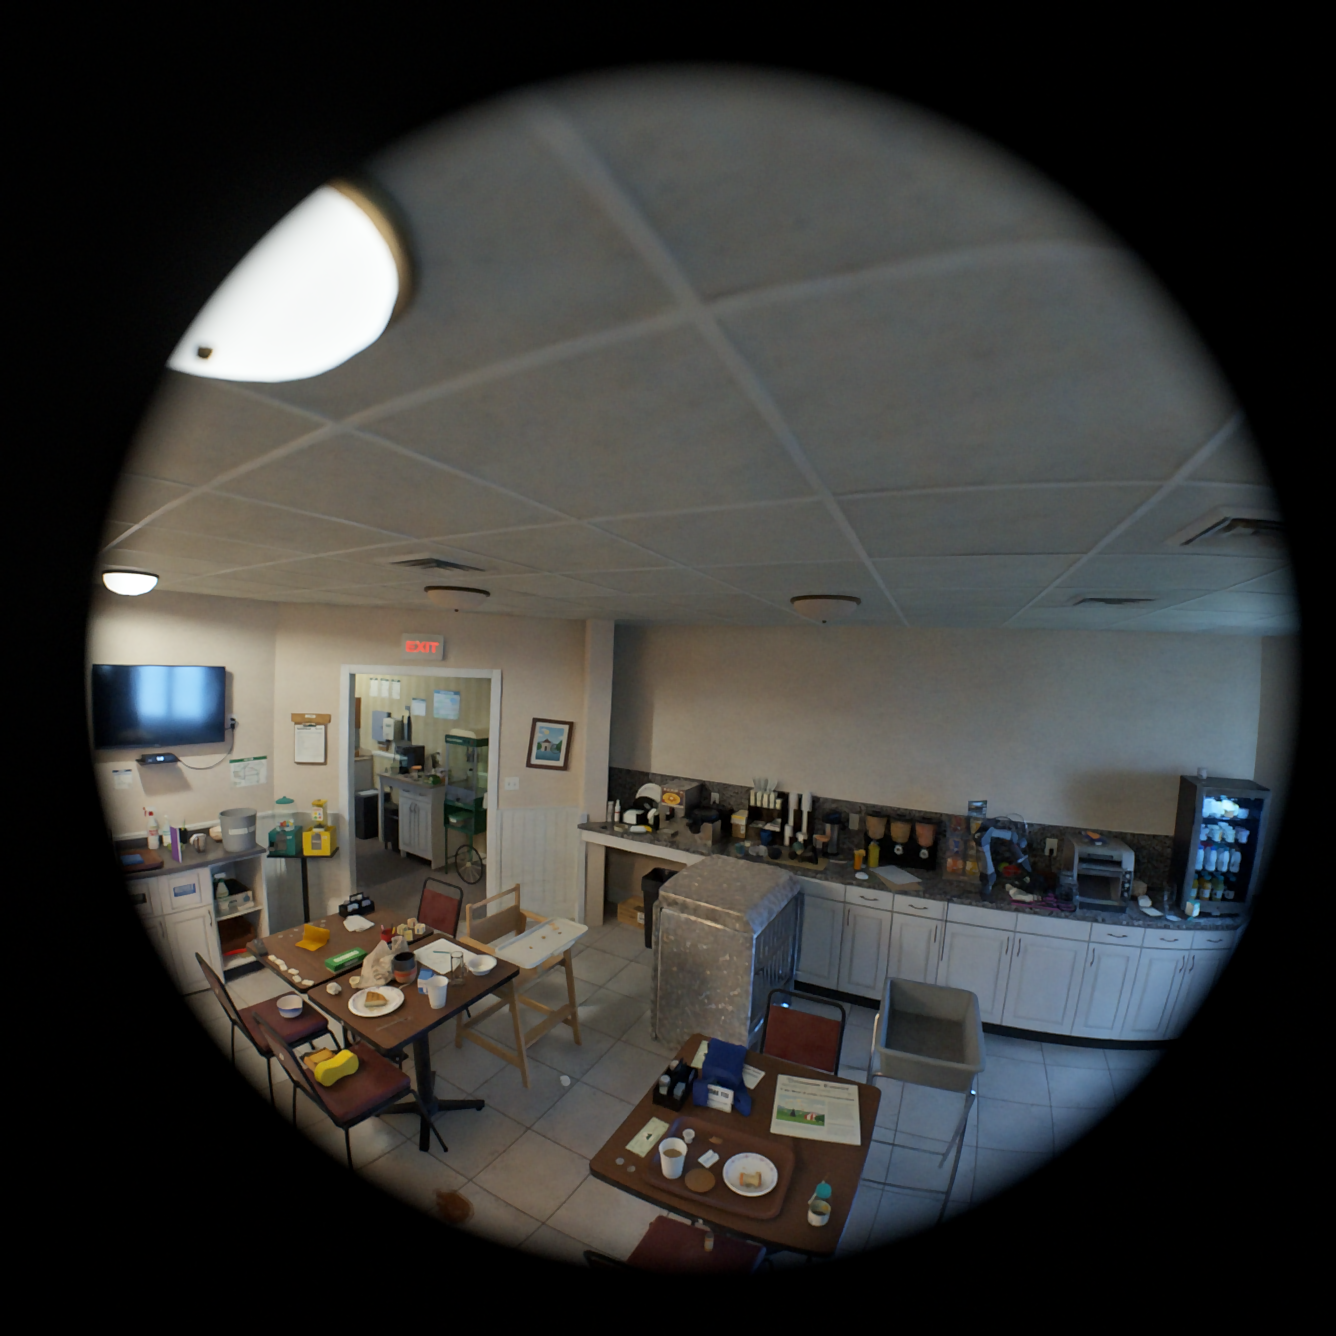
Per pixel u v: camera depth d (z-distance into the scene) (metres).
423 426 0.769
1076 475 0.825
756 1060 1.893
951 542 1.344
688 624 4.499
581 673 4.502
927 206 0.342
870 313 0.481
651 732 4.710
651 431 0.781
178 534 1.444
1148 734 3.128
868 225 0.370
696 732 4.519
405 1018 1.974
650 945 4.047
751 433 0.774
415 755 5.796
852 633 3.973
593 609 3.515
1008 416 0.657
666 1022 2.879
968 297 0.440
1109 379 0.534
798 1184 1.330
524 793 4.360
